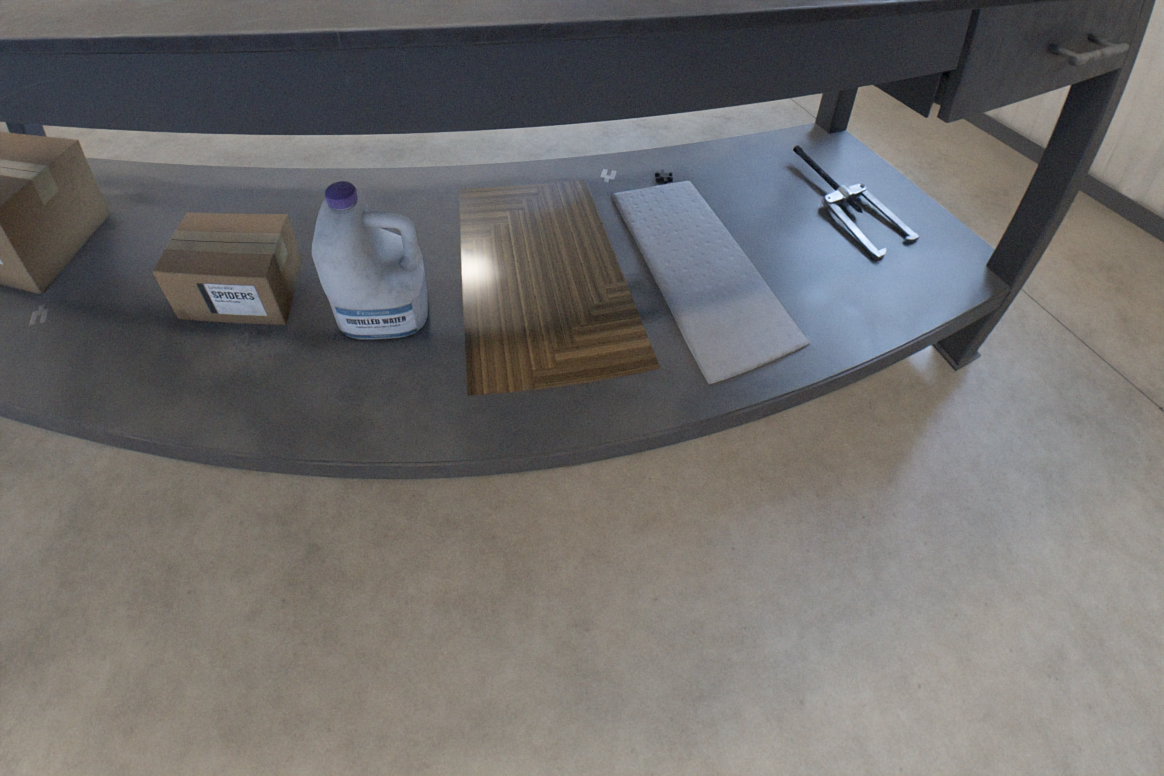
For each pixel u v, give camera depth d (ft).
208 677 0.831
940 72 1.189
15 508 1.181
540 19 0.777
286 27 0.744
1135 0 1.203
